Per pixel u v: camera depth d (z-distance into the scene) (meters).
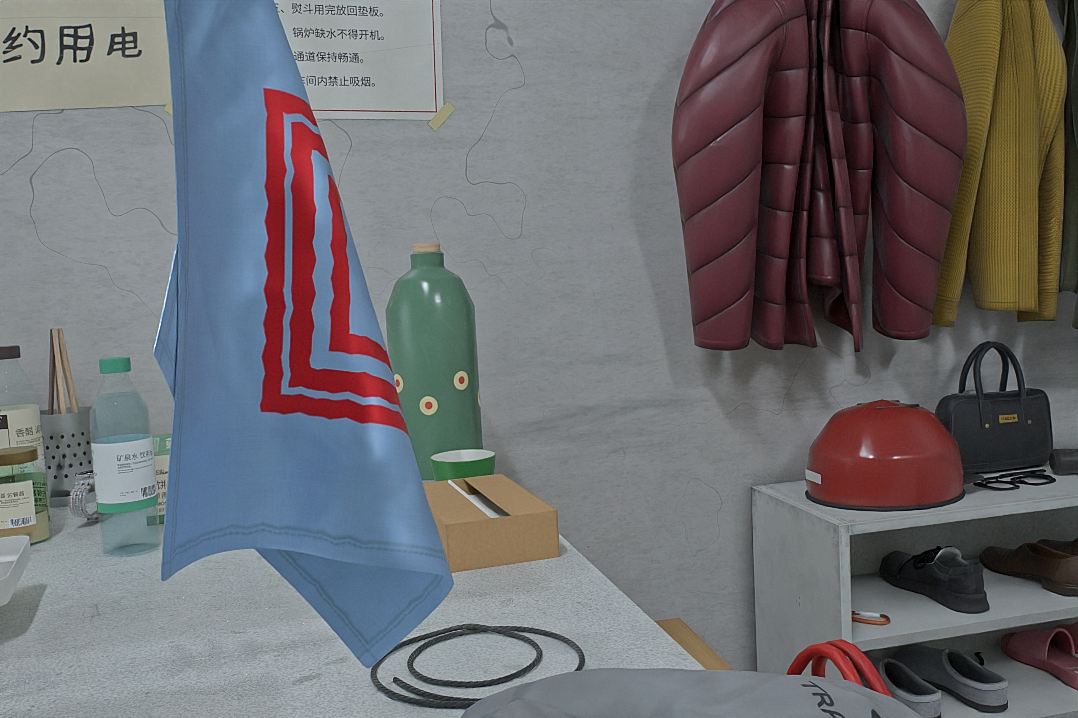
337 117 1.600
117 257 1.536
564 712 0.318
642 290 1.751
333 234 0.441
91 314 1.533
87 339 1.535
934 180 1.633
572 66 1.689
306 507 0.443
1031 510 1.625
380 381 0.445
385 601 0.499
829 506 1.649
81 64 1.502
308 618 0.888
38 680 0.778
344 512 0.437
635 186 1.733
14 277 1.503
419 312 1.330
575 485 1.749
